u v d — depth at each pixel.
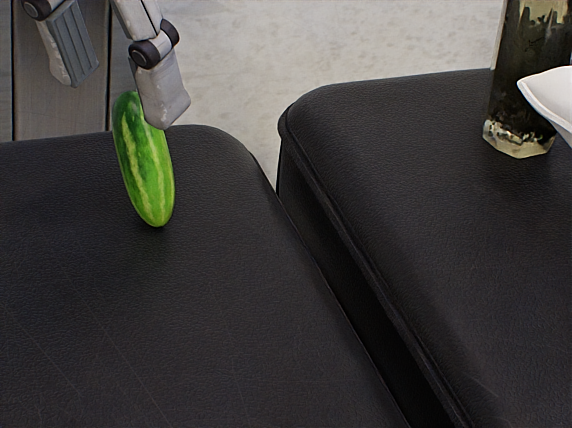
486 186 0.702
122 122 0.673
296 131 0.744
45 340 0.613
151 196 0.669
